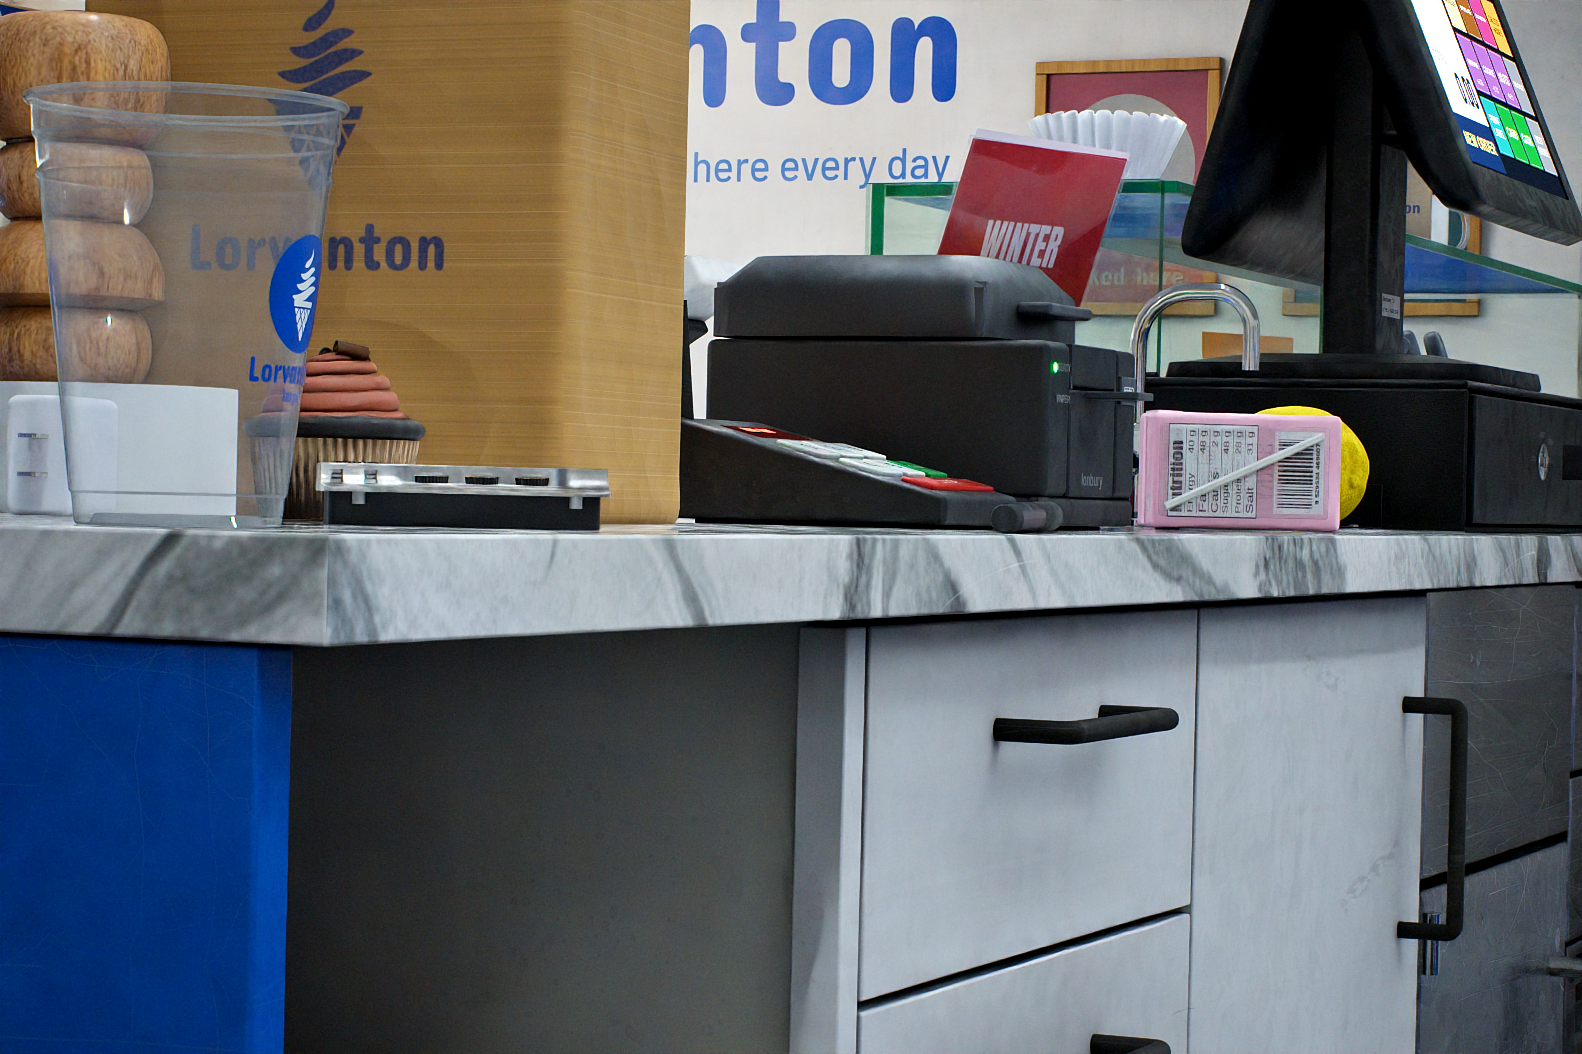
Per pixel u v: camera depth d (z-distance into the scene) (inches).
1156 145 120.81
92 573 39.18
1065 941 62.91
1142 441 78.90
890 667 54.19
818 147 293.91
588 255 57.96
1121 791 63.95
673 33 61.09
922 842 55.52
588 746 54.90
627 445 59.67
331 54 58.69
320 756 56.83
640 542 44.58
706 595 46.33
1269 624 71.87
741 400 70.34
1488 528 97.08
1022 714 59.34
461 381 57.88
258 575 38.32
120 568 39.04
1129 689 64.21
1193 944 67.93
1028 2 286.54
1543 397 102.01
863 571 50.96
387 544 39.06
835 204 293.28
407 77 58.22
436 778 55.98
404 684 56.22
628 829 54.62
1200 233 99.88
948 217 106.03
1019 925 59.46
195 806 38.73
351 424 51.39
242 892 38.48
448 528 46.30
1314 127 103.71
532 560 42.06
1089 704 62.31
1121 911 64.11
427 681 56.05
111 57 57.04
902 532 56.34
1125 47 283.22
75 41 56.85
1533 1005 94.17
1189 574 64.36
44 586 39.44
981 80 288.14
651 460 60.67
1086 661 62.11
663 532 47.74
